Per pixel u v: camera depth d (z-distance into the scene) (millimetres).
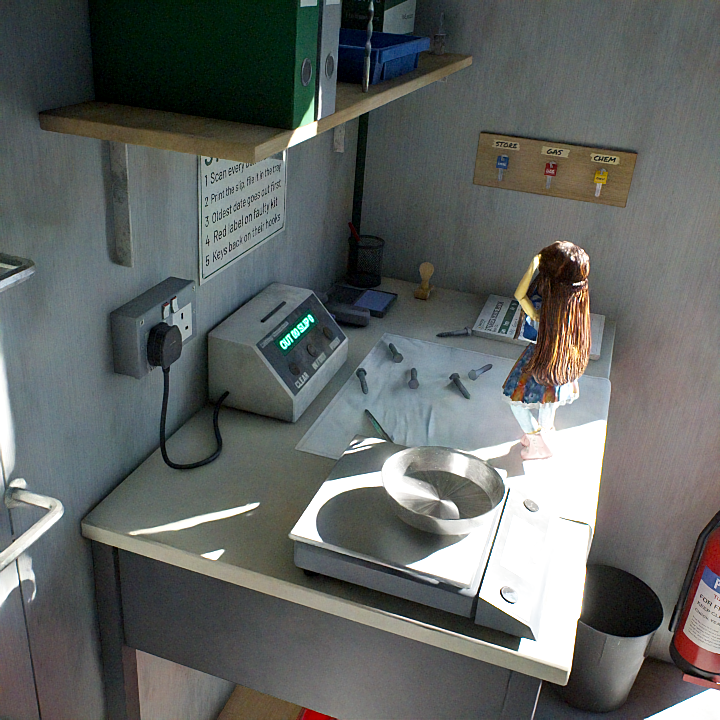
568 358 1119
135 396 1102
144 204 1023
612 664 1839
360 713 1020
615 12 1519
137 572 1048
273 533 1020
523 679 897
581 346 1131
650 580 2002
